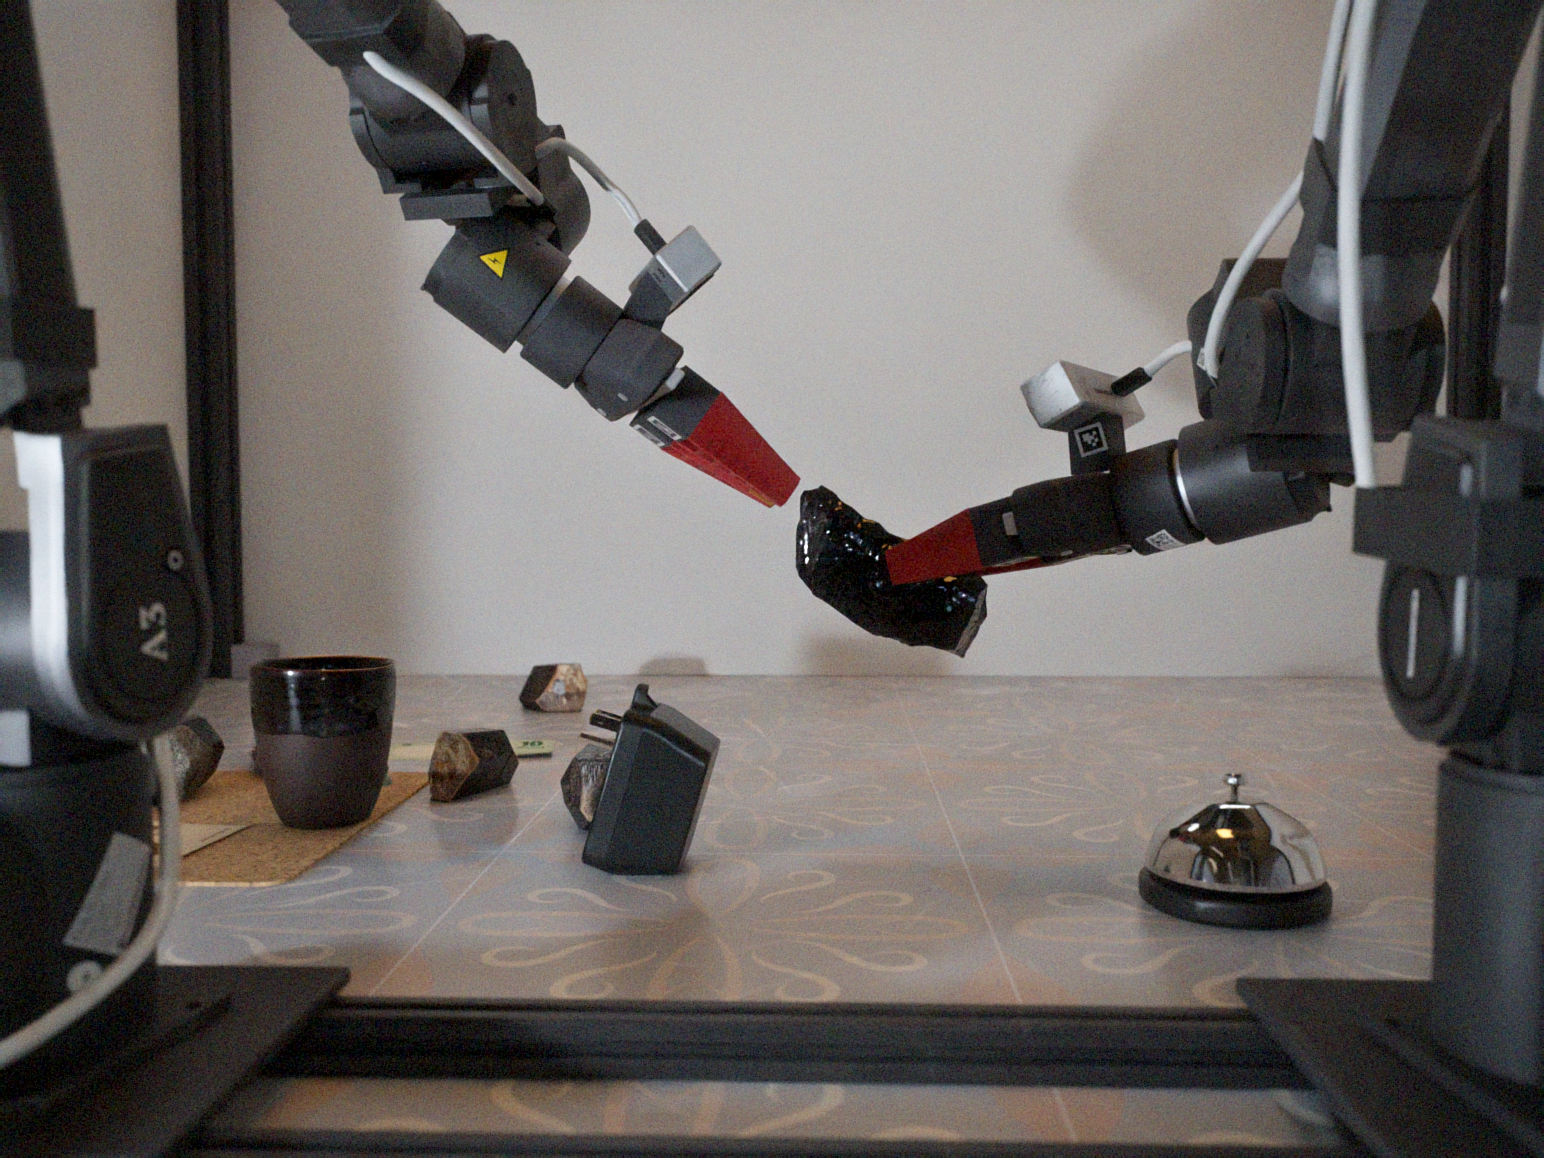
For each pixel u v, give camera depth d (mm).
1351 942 568
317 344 1466
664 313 689
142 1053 382
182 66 1415
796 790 874
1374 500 389
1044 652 1452
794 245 1439
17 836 363
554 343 666
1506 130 1363
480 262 649
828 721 1154
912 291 1436
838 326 1442
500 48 614
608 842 665
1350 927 588
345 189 1455
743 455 688
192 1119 349
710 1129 398
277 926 592
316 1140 349
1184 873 595
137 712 376
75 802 372
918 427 1444
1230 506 607
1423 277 497
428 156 626
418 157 628
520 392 1460
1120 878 666
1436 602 361
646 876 671
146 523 378
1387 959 546
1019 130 1422
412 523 1473
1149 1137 393
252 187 1459
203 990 427
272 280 1464
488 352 1459
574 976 529
